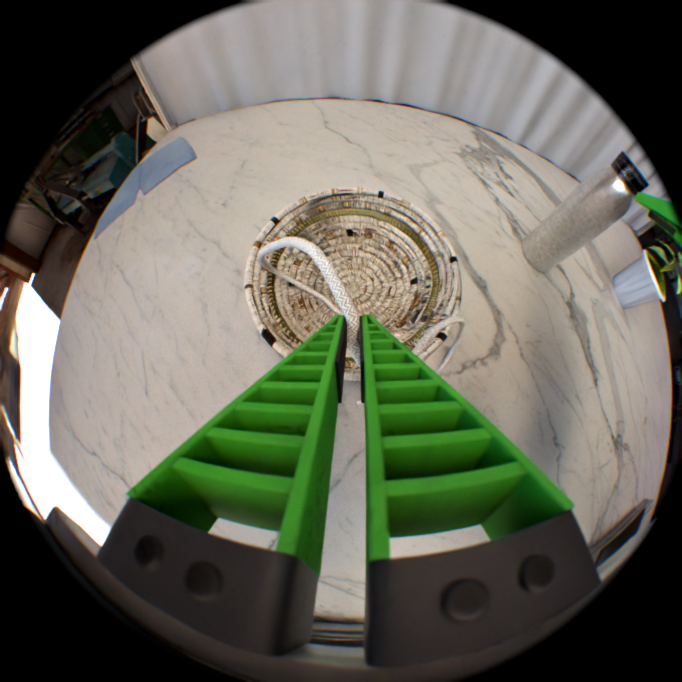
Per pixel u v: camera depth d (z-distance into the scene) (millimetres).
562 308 254
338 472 209
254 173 292
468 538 189
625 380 230
